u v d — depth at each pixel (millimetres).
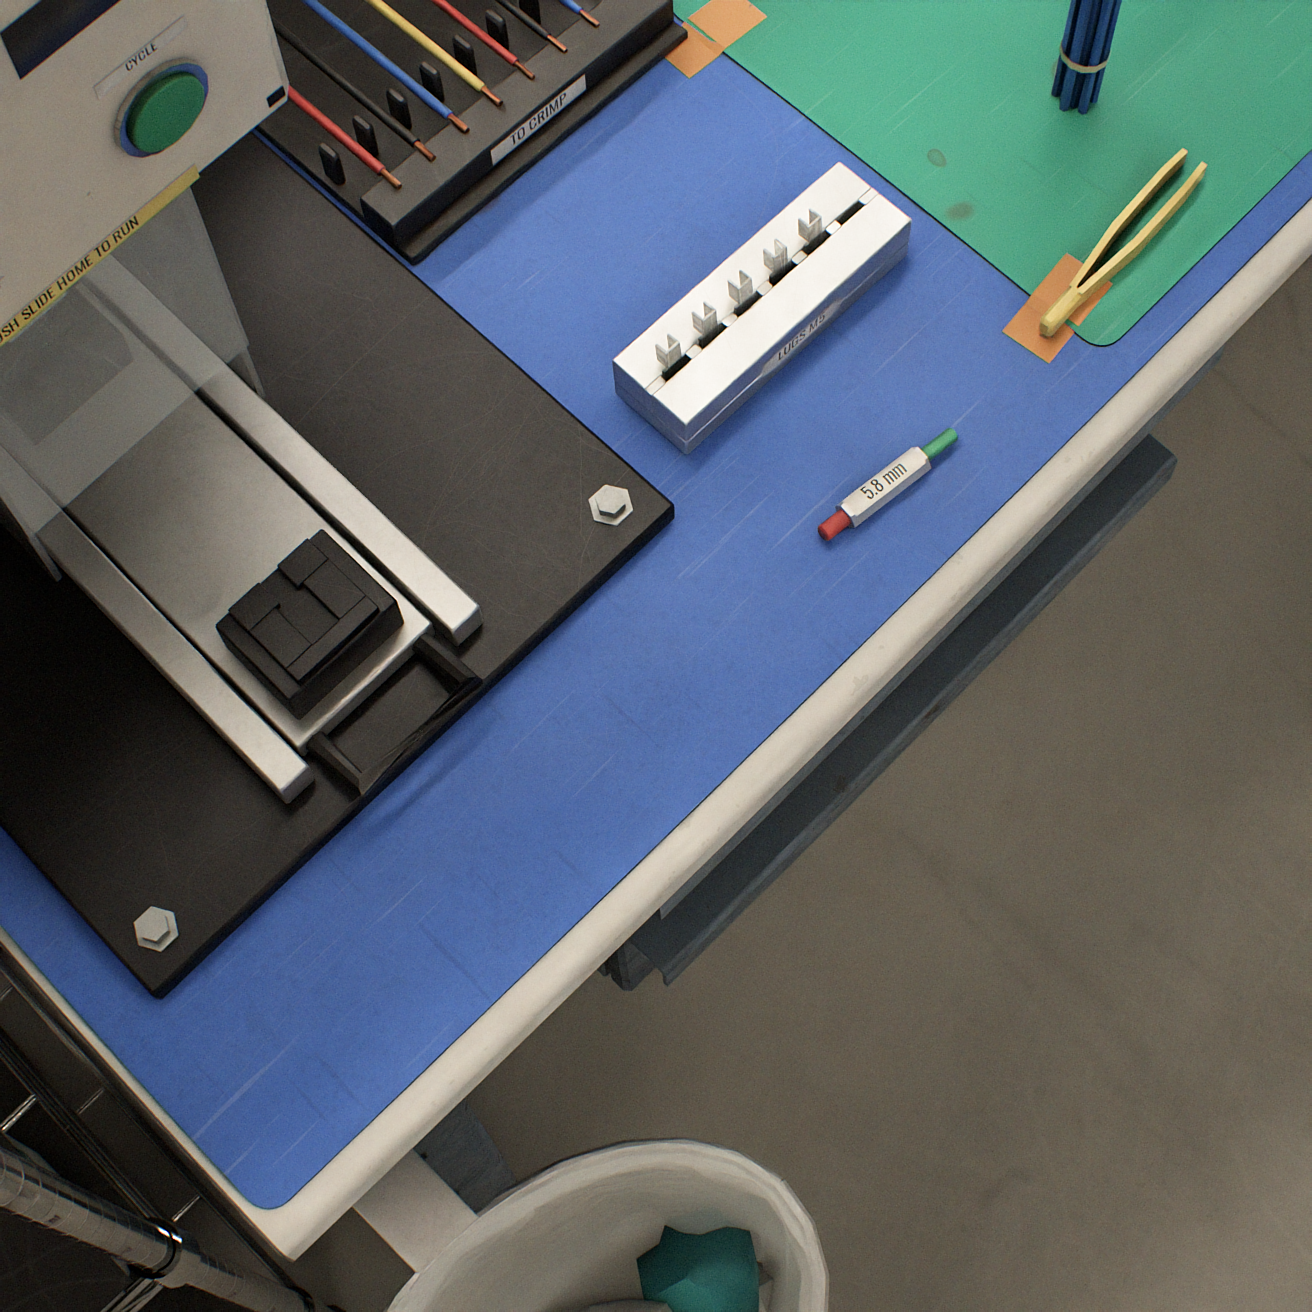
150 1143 1739
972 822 1813
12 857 910
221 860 895
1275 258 995
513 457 953
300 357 974
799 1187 1714
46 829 901
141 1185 1727
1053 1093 1733
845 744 1174
